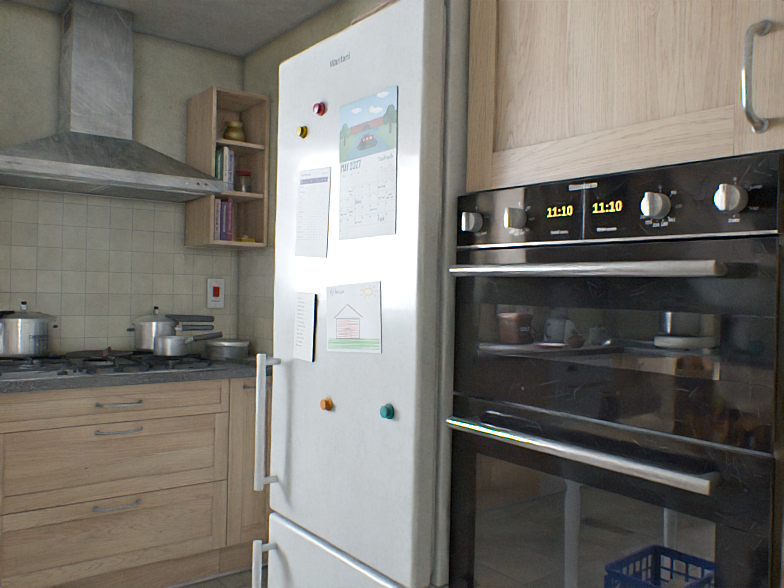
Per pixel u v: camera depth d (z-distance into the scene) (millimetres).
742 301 893
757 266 878
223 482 2901
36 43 2965
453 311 1356
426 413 1318
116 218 3170
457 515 1319
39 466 2481
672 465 967
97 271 3124
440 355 1348
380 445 1394
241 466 2949
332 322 1543
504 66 1280
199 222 3219
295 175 1694
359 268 1464
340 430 1514
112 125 2934
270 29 3142
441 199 1348
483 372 1269
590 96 1125
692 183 950
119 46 2951
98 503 2598
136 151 2905
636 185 1020
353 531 1467
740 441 892
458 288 1327
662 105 1022
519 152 1237
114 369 2647
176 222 3340
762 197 875
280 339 1743
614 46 1090
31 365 2599
